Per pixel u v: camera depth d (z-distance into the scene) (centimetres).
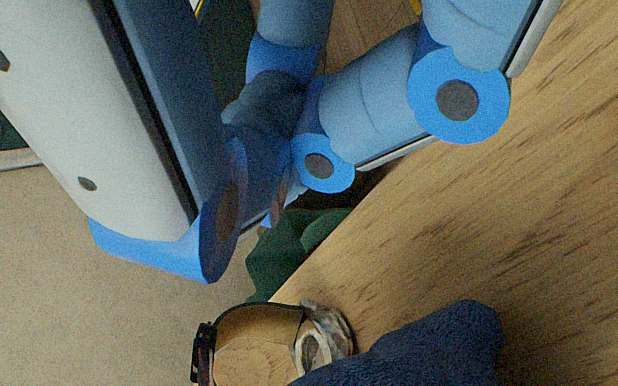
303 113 8.3
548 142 11.9
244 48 165.4
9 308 113.0
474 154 14.6
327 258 24.7
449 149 15.6
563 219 12.0
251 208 6.9
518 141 12.8
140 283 131.8
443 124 6.6
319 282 25.9
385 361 12.3
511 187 13.5
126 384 125.3
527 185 12.9
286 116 8.5
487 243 15.0
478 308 13.4
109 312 126.2
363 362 12.7
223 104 156.5
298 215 114.2
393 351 13.2
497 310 15.1
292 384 14.1
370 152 7.9
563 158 11.5
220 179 5.2
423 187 17.3
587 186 11.0
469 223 15.5
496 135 13.6
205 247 5.3
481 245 15.2
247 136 6.9
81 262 124.5
